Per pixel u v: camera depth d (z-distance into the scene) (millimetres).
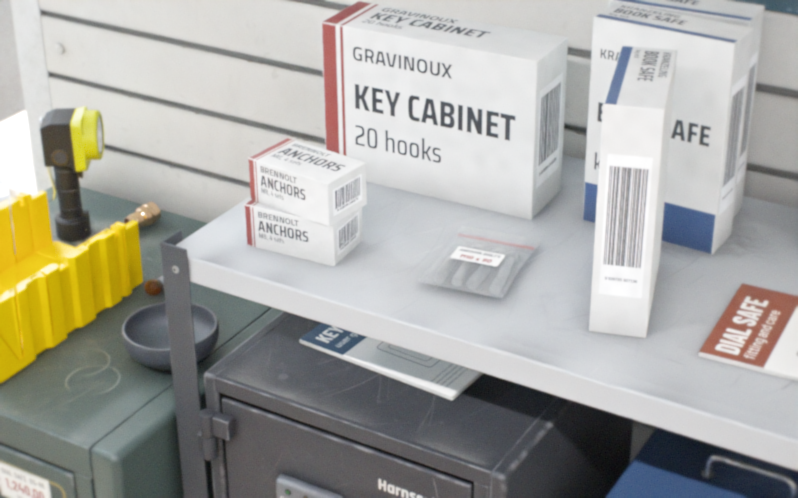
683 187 1547
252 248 1582
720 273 1525
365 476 1552
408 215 1649
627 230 1363
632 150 1325
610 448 1731
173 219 2170
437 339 1428
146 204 2141
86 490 1699
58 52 2206
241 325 1900
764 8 1597
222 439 1654
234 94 2064
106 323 1907
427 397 1574
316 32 1943
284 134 2047
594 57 1543
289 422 1581
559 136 1659
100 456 1659
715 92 1482
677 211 1563
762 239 1592
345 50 1663
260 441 1616
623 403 1342
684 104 1507
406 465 1513
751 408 1307
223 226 1628
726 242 1586
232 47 2030
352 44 1655
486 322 1442
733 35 1471
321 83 1974
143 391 1766
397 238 1600
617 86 1349
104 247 1898
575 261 1551
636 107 1306
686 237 1570
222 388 1613
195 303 1857
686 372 1360
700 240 1562
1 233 1965
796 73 1620
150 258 2063
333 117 1712
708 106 1493
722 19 1521
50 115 2047
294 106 2015
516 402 1564
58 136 2025
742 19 1513
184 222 2161
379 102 1671
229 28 2018
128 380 1787
